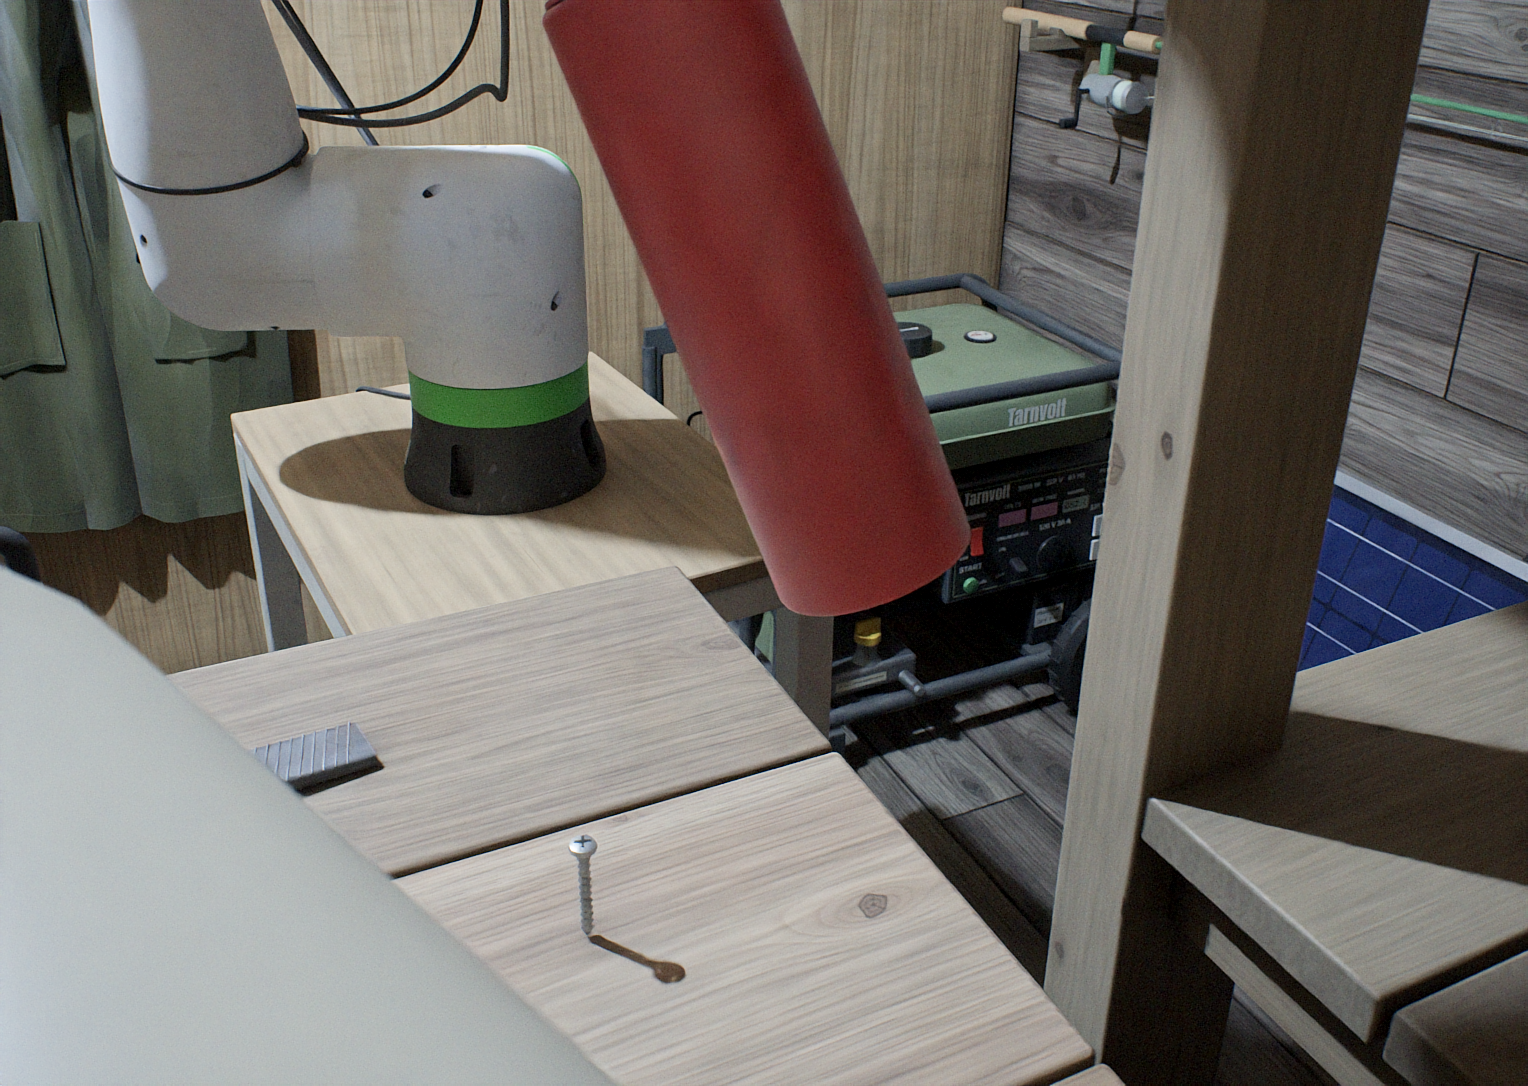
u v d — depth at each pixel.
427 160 0.960
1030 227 2.392
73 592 1.977
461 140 1.979
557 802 0.459
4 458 1.788
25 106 1.641
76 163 1.714
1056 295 2.354
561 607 0.574
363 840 0.440
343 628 0.892
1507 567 1.442
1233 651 0.458
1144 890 0.487
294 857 0.083
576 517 1.014
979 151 2.376
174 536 2.011
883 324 0.328
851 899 0.419
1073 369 1.863
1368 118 0.394
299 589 1.240
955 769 1.940
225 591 2.077
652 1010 0.379
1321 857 0.439
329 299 0.952
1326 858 0.439
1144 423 0.432
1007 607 2.101
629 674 0.529
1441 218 1.650
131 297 1.800
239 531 2.051
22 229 1.712
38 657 0.097
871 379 0.323
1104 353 1.946
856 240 0.323
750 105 0.302
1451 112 1.614
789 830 0.448
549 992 0.384
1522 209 1.554
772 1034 0.372
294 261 0.941
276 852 0.082
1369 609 1.571
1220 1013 0.540
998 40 2.310
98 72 0.878
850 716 1.897
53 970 0.066
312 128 1.884
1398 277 1.720
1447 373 1.680
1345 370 0.430
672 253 0.314
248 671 0.527
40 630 0.103
